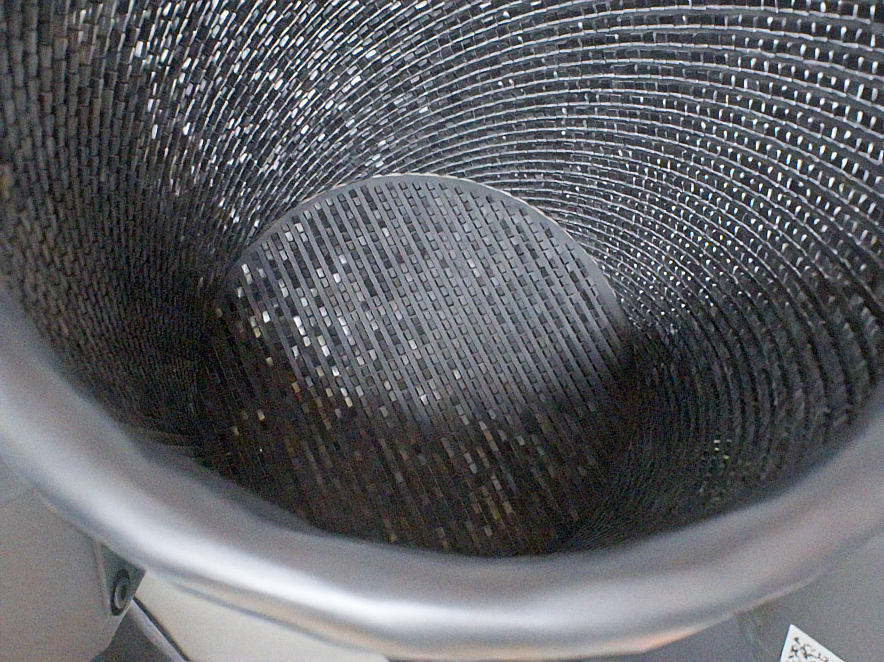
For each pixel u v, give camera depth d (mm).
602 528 117
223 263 144
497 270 156
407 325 150
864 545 73
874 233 77
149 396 100
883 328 69
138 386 92
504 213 161
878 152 77
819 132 87
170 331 124
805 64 88
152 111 99
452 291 154
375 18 117
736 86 99
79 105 83
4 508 70
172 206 114
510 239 159
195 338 140
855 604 75
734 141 104
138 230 104
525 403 147
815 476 50
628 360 152
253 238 151
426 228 157
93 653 84
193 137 112
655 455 124
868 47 77
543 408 147
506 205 161
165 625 219
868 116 79
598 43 114
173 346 125
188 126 109
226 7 100
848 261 80
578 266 158
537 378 149
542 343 151
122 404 79
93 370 74
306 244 153
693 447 104
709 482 84
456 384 147
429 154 154
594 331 154
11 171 67
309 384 143
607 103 123
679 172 119
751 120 99
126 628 215
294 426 140
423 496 138
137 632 214
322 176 153
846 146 83
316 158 145
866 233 78
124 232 99
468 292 154
